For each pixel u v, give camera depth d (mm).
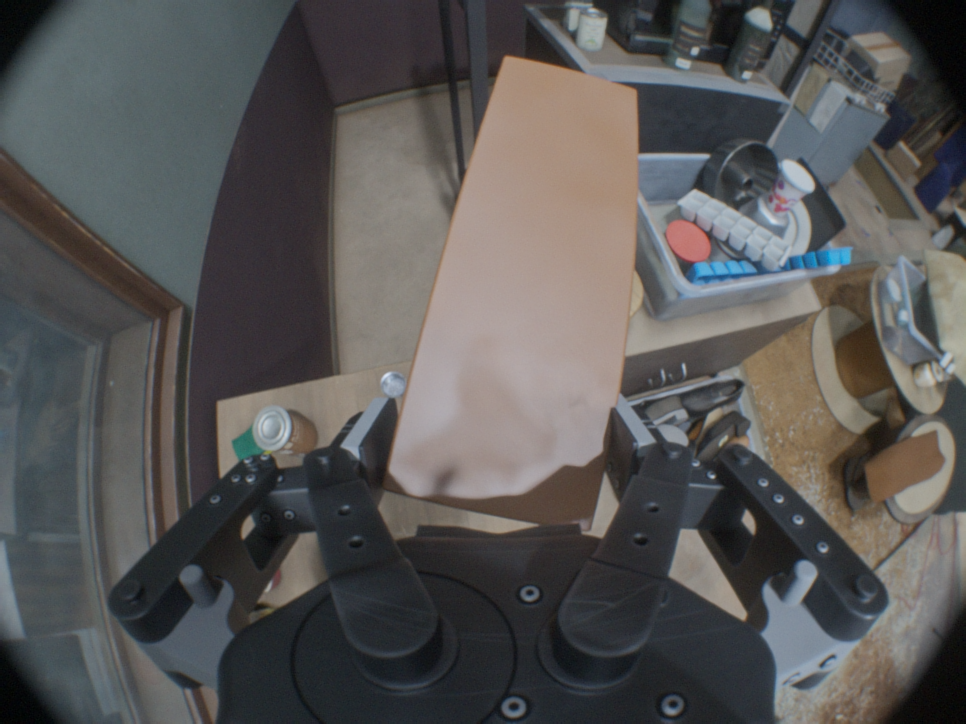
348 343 1729
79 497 521
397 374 688
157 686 391
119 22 336
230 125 882
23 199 257
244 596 66
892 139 2046
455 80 1158
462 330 118
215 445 698
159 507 506
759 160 774
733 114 735
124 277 506
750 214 757
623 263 124
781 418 1523
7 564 294
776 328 983
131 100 447
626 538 54
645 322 905
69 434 897
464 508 109
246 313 941
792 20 537
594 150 133
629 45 679
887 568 1106
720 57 680
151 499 493
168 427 566
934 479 868
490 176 129
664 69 683
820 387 1540
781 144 1825
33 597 319
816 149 1536
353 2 1527
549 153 132
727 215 782
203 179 756
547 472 111
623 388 1272
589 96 140
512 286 121
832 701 884
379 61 1984
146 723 343
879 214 1912
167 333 631
